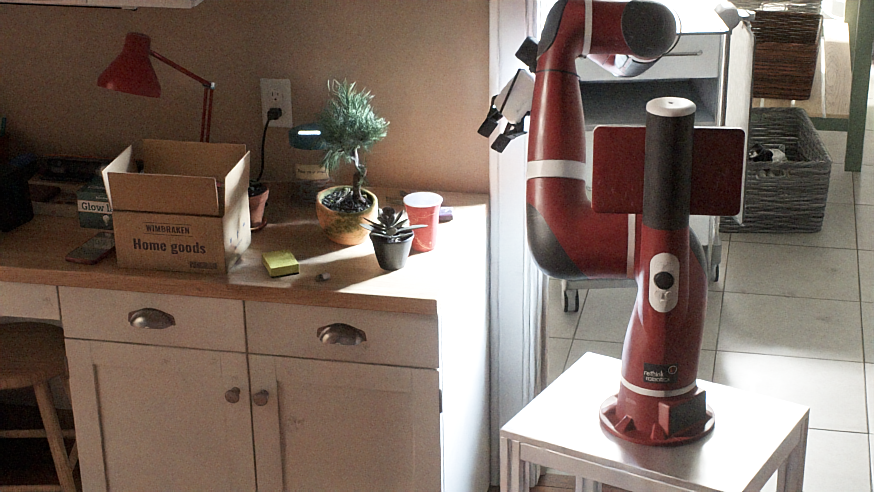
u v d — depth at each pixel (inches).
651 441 112.12
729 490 106.79
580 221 112.25
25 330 146.65
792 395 169.45
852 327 184.10
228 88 144.22
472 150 141.61
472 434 142.49
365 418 129.51
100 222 136.29
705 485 107.41
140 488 137.05
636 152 108.65
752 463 109.91
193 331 129.32
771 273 198.23
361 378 127.74
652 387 112.06
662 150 106.25
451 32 137.72
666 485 109.04
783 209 208.18
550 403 118.14
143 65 132.06
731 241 207.78
